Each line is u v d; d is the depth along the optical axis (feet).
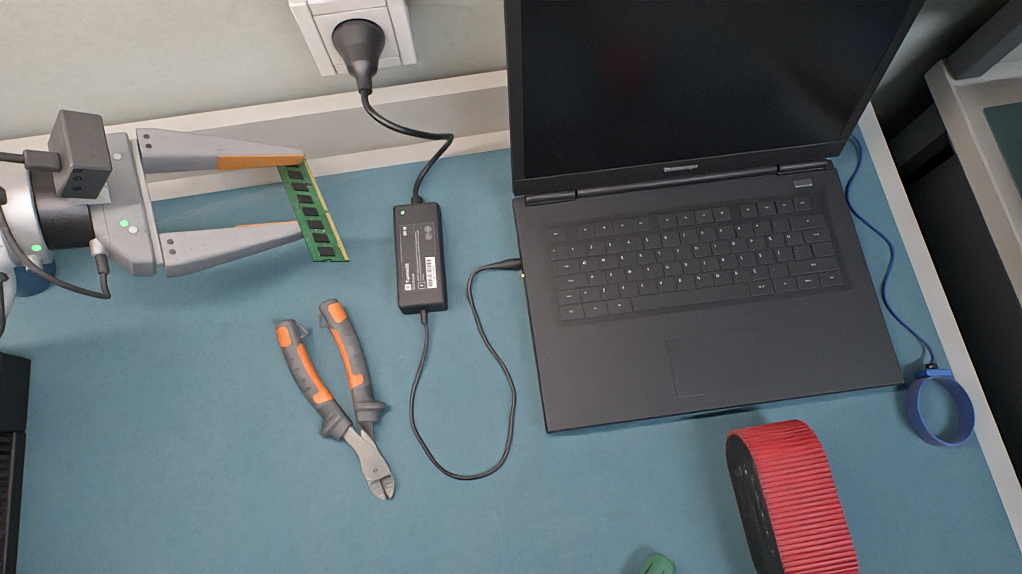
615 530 1.778
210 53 1.661
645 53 1.581
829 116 1.853
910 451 1.847
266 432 1.850
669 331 1.866
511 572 1.745
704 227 1.962
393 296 1.973
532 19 1.461
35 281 1.914
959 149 2.190
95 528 1.771
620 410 1.798
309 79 1.829
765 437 1.672
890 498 1.809
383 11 1.450
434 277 1.891
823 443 1.852
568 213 1.973
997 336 2.453
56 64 1.607
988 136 2.122
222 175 2.097
